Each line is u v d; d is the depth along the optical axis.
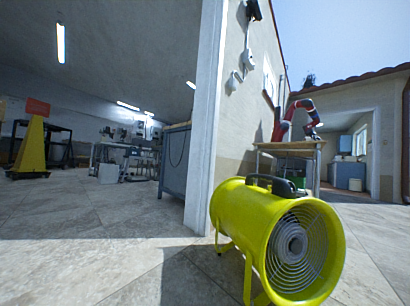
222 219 0.628
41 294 0.418
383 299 0.501
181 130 1.342
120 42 2.235
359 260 0.718
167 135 1.546
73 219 0.894
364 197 2.827
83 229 0.788
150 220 0.973
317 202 0.400
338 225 0.424
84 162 4.240
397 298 0.510
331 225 0.440
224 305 0.432
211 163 0.840
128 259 0.589
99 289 0.449
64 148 3.882
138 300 0.425
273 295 0.354
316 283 0.428
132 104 4.873
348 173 3.969
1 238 0.654
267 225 0.364
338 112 3.128
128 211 1.097
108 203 1.237
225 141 0.992
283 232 0.410
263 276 0.345
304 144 1.093
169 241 0.743
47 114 2.150
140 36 2.092
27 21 2.002
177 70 2.813
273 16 1.943
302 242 0.464
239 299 0.455
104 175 1.983
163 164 1.518
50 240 0.669
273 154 1.903
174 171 1.394
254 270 0.587
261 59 1.611
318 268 0.443
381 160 2.650
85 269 0.520
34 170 1.953
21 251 0.583
